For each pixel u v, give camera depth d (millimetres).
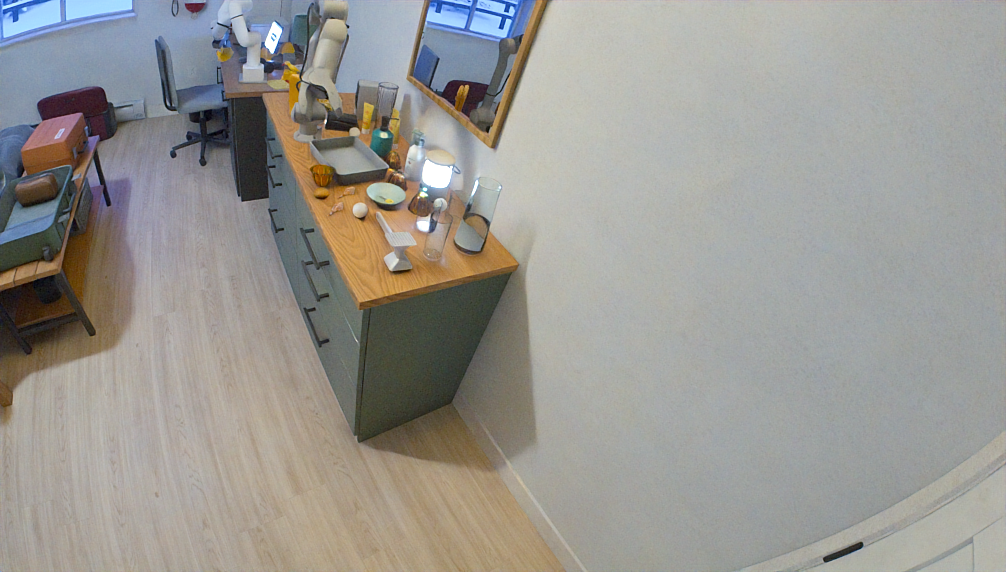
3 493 652
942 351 385
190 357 1411
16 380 937
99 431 1035
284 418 1402
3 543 541
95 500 874
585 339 1015
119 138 2232
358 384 1117
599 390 1014
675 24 617
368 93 1444
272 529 1105
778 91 517
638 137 756
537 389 1227
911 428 434
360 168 1228
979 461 307
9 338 1011
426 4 1177
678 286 769
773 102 530
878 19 343
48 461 848
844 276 508
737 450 724
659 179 745
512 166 1079
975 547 215
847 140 453
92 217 1479
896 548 375
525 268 1139
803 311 576
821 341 557
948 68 282
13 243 797
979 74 241
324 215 1005
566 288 1028
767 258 611
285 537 1103
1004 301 287
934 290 387
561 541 1295
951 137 315
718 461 765
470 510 1395
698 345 760
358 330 955
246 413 1354
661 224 768
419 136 1186
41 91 1662
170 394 1270
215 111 2912
